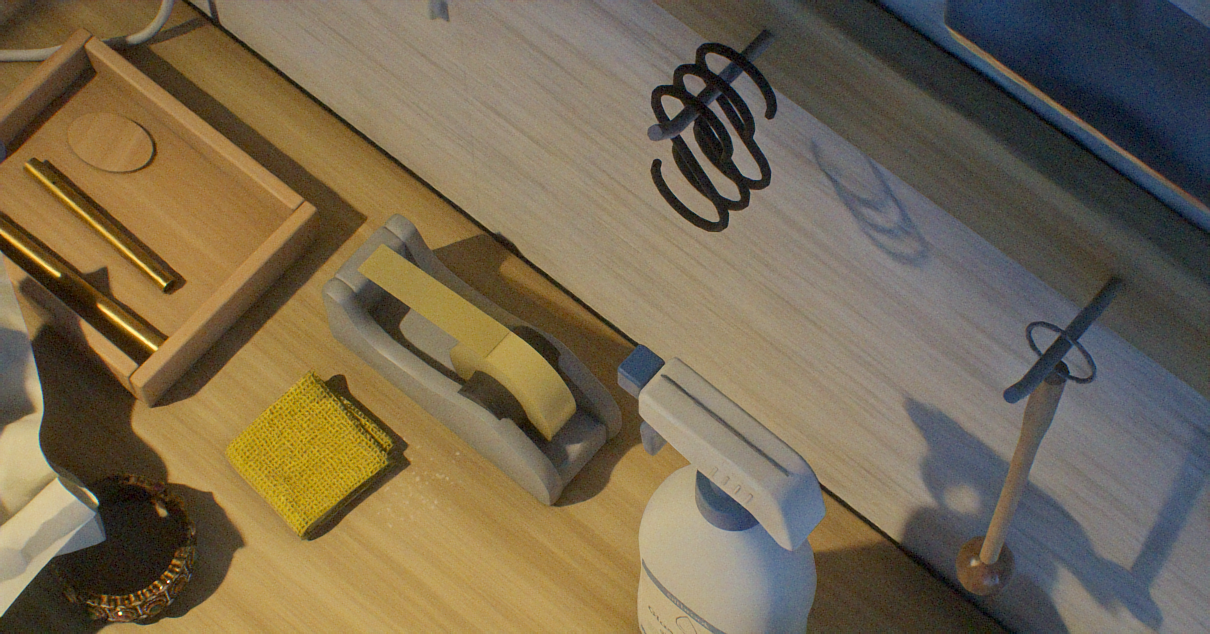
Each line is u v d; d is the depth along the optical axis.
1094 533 1.161
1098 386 1.055
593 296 1.371
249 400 1.356
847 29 0.942
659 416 1.078
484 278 1.385
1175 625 1.174
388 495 1.334
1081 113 0.187
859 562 1.319
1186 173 0.184
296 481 1.326
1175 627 1.175
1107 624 1.225
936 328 1.118
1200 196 0.185
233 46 1.444
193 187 1.401
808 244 1.144
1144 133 0.185
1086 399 1.070
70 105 1.421
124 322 1.357
